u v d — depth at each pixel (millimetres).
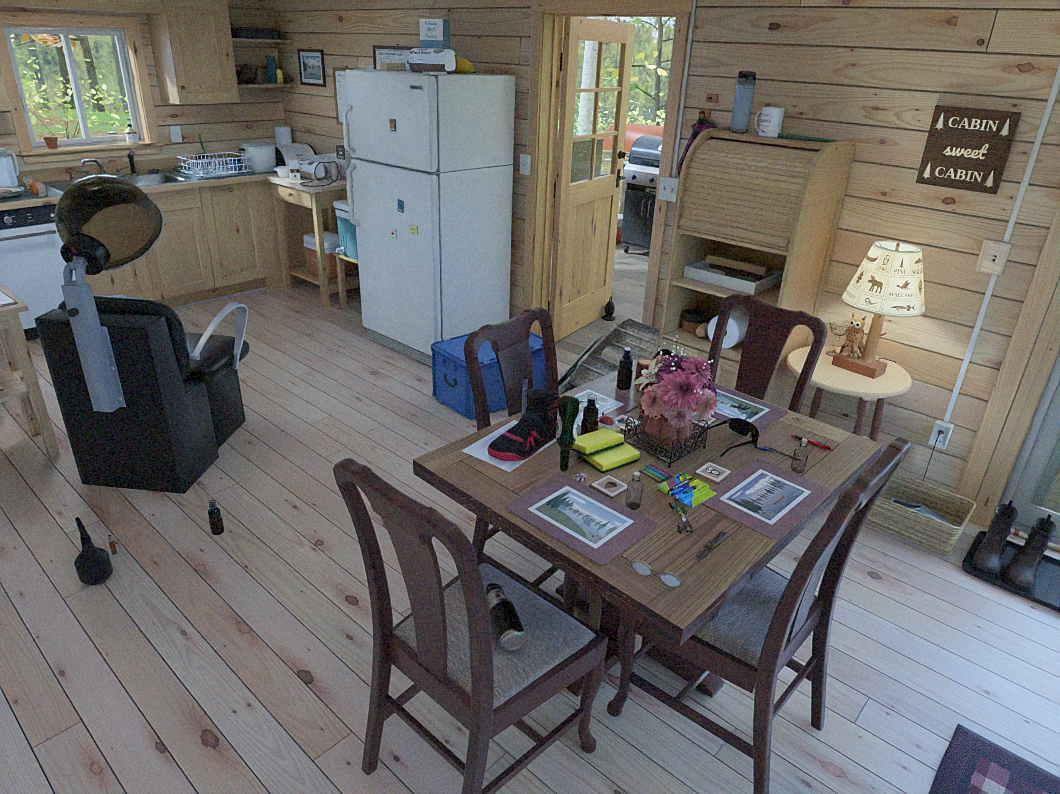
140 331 2763
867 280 2772
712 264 3396
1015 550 2949
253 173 5274
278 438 3570
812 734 2109
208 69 5020
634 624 1948
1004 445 2954
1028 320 2753
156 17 4794
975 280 2856
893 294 2718
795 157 2840
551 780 1946
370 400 3990
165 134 5242
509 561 2782
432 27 4160
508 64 4132
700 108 3441
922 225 2926
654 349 3890
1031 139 2585
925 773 1999
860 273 2814
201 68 4983
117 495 3071
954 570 2827
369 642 2374
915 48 2744
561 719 2128
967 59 2641
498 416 3876
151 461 3041
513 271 4629
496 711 1619
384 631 1776
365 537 1627
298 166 5156
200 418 3191
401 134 3876
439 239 4030
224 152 5375
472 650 1471
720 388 2496
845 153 2927
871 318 3185
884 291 2728
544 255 4517
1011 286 2776
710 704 2197
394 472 3328
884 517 3024
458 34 4315
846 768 2008
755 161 2914
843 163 2947
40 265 4409
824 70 2993
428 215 3933
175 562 2694
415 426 3738
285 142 5766
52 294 4513
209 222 5136
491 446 1988
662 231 3762
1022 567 2752
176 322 2902
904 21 2740
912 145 2858
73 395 2927
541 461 2017
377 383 4193
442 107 3721
